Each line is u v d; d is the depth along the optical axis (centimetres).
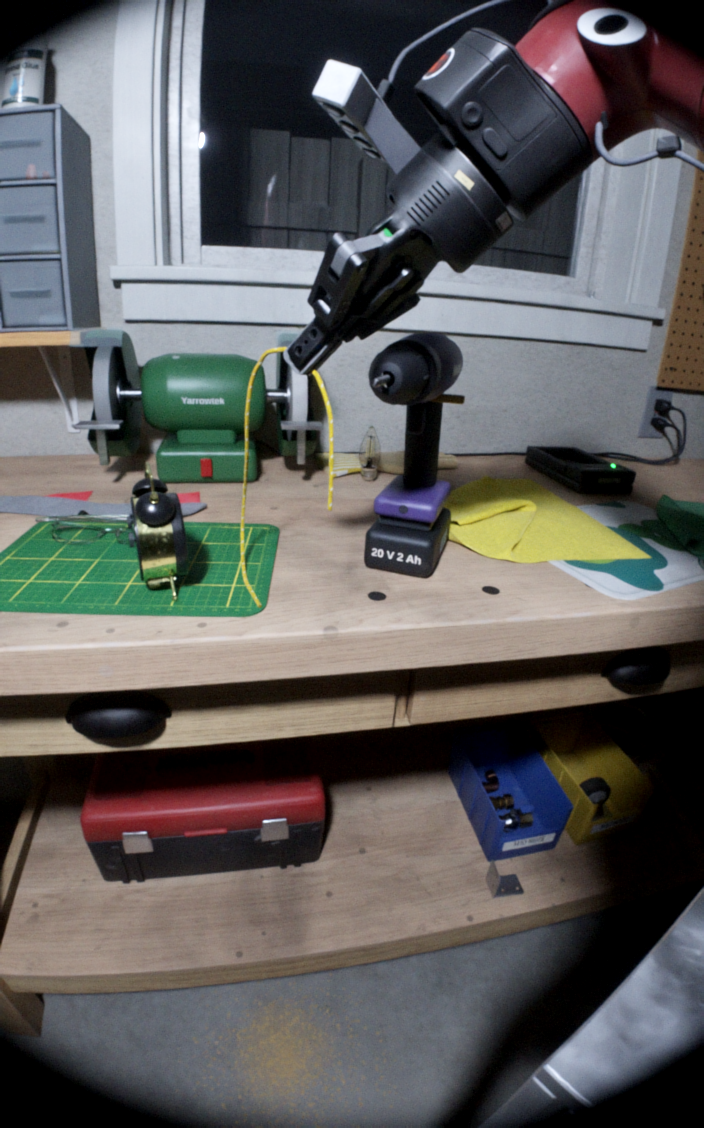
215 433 79.8
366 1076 78.1
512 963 97.5
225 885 87.1
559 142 26.6
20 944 72.9
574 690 62.2
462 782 104.9
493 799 103.4
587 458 97.7
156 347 88.5
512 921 86.8
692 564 61.4
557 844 97.4
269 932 80.1
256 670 45.2
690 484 96.8
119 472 83.6
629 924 104.4
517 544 64.1
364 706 56.7
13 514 65.2
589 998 90.3
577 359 104.0
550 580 56.1
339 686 54.9
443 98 25.6
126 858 82.7
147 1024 83.0
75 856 89.0
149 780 85.6
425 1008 89.4
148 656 42.6
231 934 79.2
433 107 29.1
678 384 108.2
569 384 106.0
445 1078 77.8
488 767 114.9
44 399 88.1
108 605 46.3
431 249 33.1
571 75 24.3
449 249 30.8
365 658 47.0
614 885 89.1
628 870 91.9
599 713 128.5
